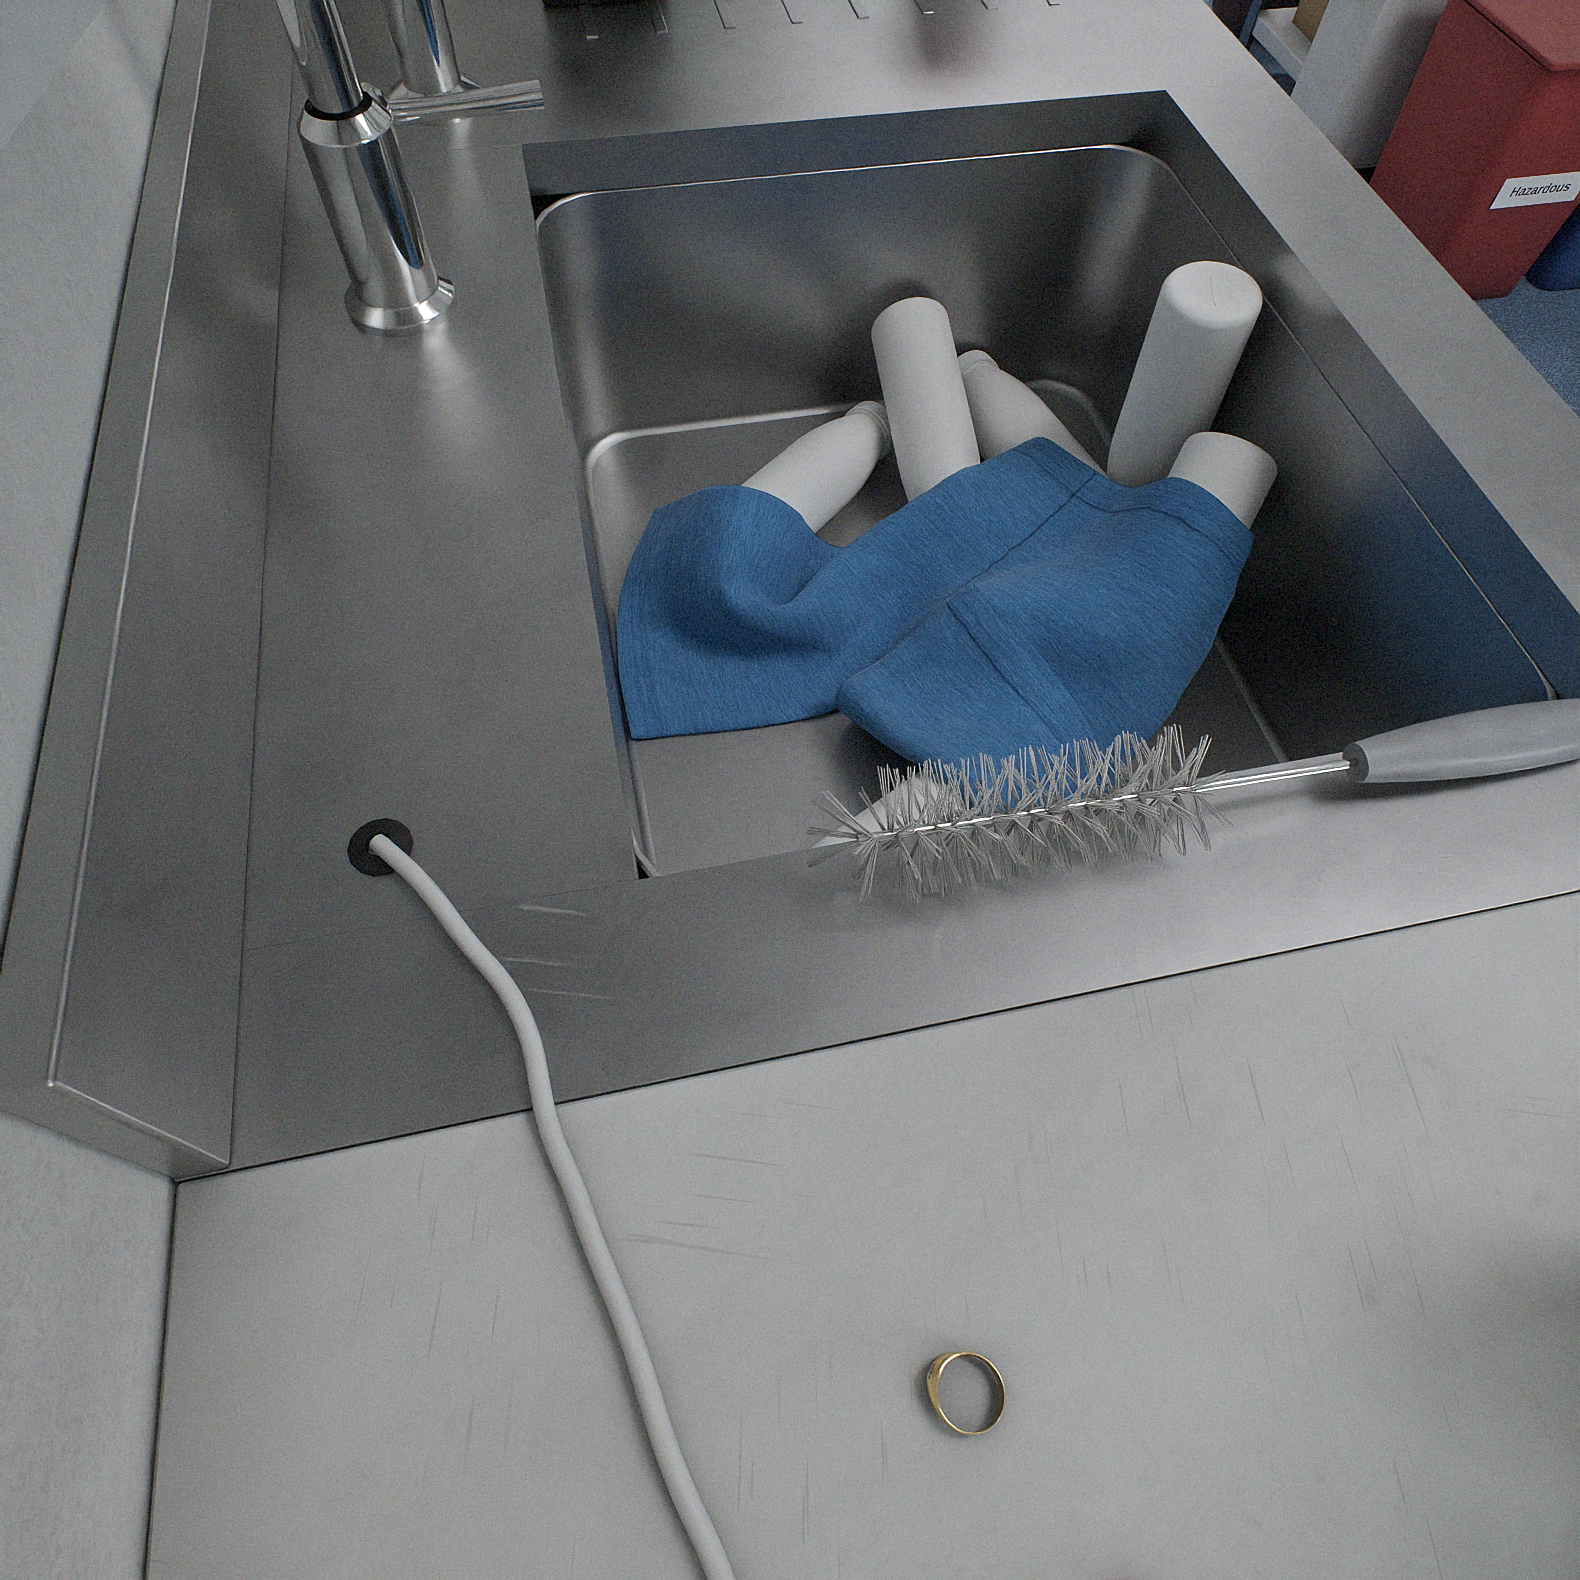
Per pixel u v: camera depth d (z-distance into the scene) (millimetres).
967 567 662
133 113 414
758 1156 308
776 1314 287
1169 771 351
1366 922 353
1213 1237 300
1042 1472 269
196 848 316
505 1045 323
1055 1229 300
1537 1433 277
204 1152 288
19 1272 232
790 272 697
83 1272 254
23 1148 240
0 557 271
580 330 691
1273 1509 266
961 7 697
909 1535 262
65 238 338
